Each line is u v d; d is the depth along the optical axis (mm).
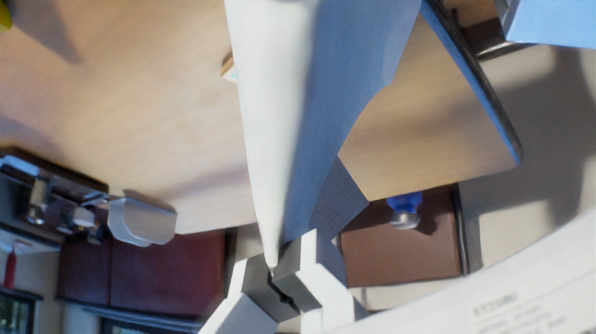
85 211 1683
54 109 428
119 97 405
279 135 121
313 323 92
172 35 318
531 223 961
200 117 439
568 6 251
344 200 178
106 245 2126
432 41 312
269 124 121
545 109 1036
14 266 1553
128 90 393
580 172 913
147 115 438
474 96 377
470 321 61
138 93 398
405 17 264
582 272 54
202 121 447
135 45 328
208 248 1572
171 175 598
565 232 63
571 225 63
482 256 1018
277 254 121
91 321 2238
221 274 1513
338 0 170
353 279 1041
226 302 118
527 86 1095
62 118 448
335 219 166
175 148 512
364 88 229
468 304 64
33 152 548
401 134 455
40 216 616
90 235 2039
